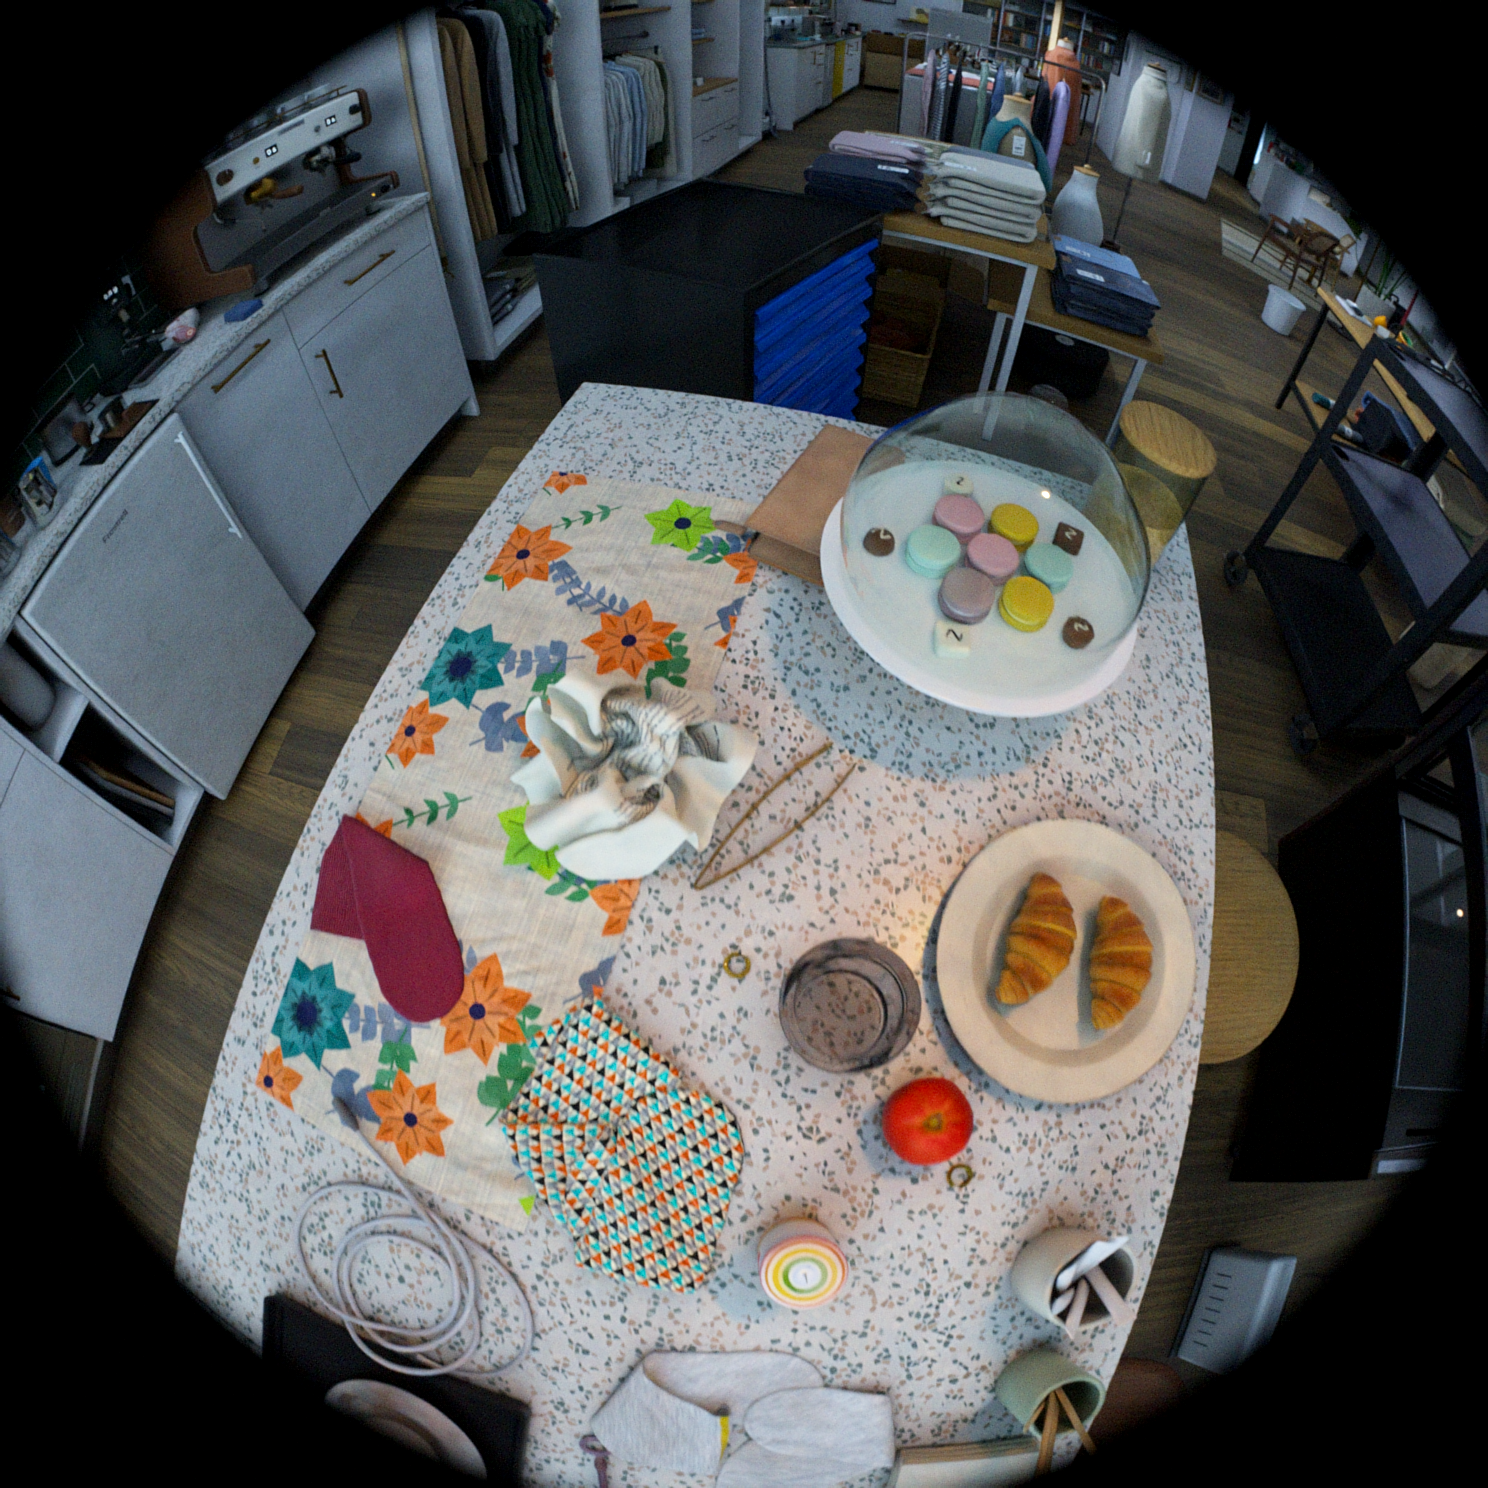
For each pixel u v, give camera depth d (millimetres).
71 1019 947
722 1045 481
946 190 1467
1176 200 4716
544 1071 459
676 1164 433
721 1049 480
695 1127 447
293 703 1680
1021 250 1528
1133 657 651
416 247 1569
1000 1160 434
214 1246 348
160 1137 1068
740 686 626
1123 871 527
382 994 483
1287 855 1365
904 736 604
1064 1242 361
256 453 1336
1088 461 2190
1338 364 3104
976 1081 466
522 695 618
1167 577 708
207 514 1210
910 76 2910
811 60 4196
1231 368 2731
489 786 575
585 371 1513
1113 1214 403
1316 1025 1018
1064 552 551
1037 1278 345
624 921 523
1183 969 482
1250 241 4394
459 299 2051
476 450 2163
